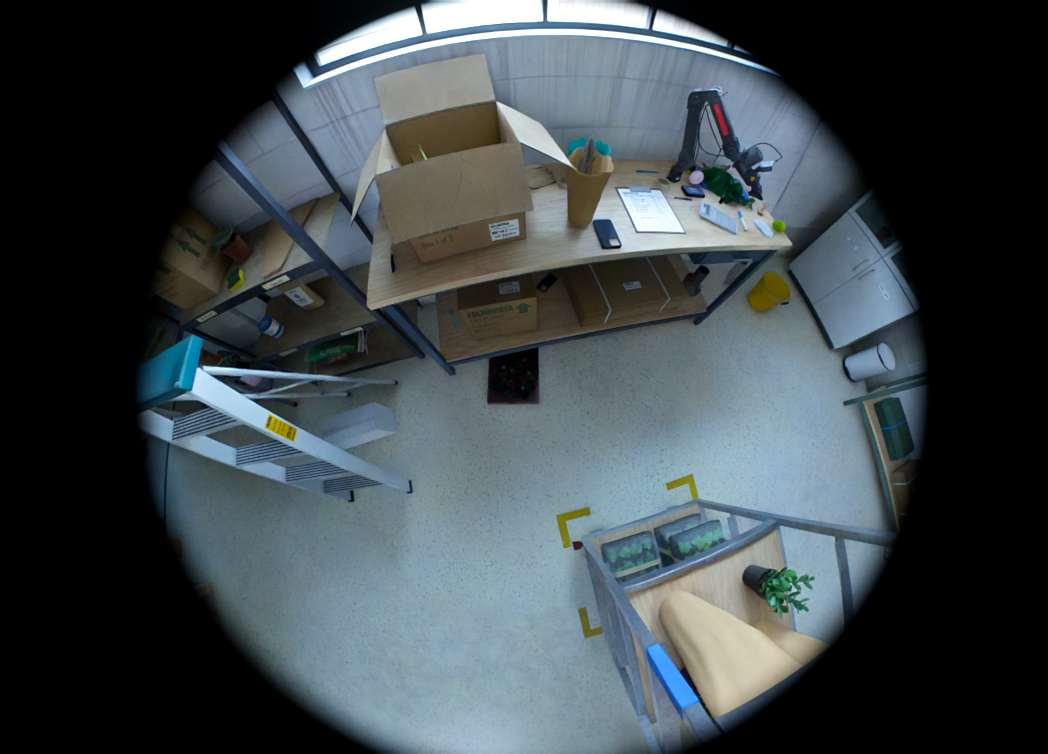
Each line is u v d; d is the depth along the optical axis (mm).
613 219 868
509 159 529
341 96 539
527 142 540
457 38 515
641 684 553
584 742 914
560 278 1598
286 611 1129
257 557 1226
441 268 802
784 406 1510
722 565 652
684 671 539
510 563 1279
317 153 678
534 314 1317
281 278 727
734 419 1493
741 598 613
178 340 762
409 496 1386
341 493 1281
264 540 1266
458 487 1404
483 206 570
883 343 1268
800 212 1392
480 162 522
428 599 1211
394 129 611
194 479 1363
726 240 851
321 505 1356
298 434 702
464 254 819
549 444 1472
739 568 645
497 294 1178
